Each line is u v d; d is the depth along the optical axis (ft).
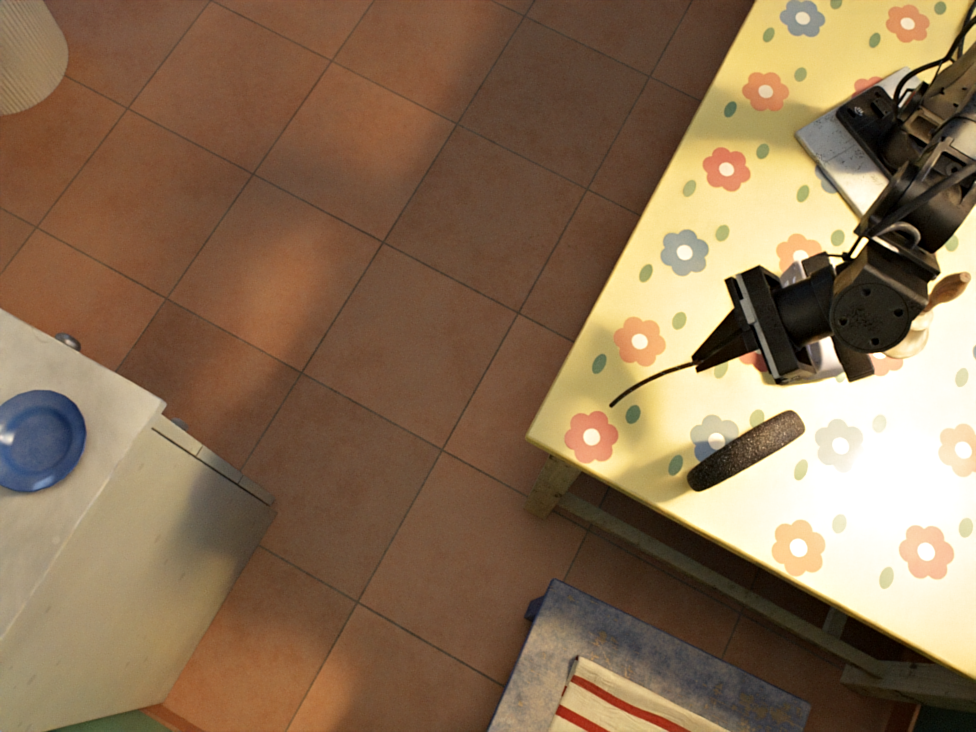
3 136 6.408
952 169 2.433
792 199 3.755
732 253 3.668
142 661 4.586
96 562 3.468
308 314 6.100
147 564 3.989
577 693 4.030
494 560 5.659
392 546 5.659
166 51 6.675
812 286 2.550
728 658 5.540
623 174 6.525
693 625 5.591
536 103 6.674
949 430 3.480
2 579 3.011
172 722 5.087
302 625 5.494
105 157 6.392
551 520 5.750
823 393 3.504
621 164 6.549
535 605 4.987
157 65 6.636
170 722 5.064
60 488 3.110
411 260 6.252
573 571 5.659
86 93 6.541
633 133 6.632
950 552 3.337
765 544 3.317
